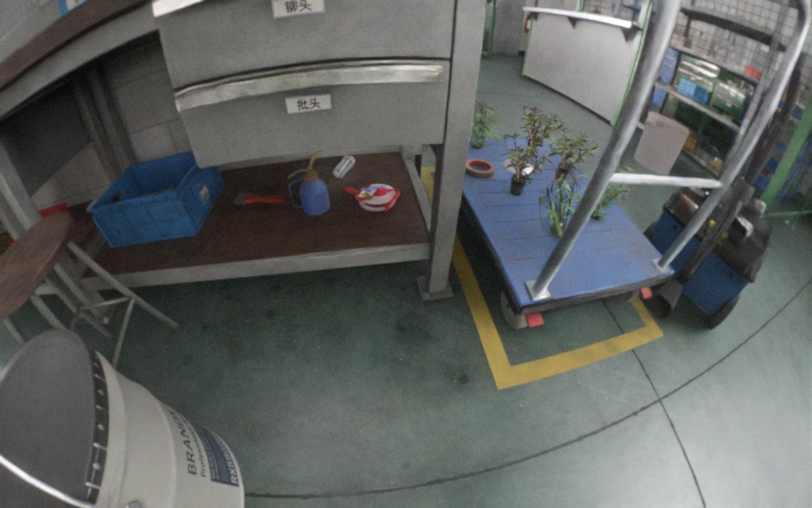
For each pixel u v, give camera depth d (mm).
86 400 193
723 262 602
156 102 792
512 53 5080
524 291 601
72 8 183
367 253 710
